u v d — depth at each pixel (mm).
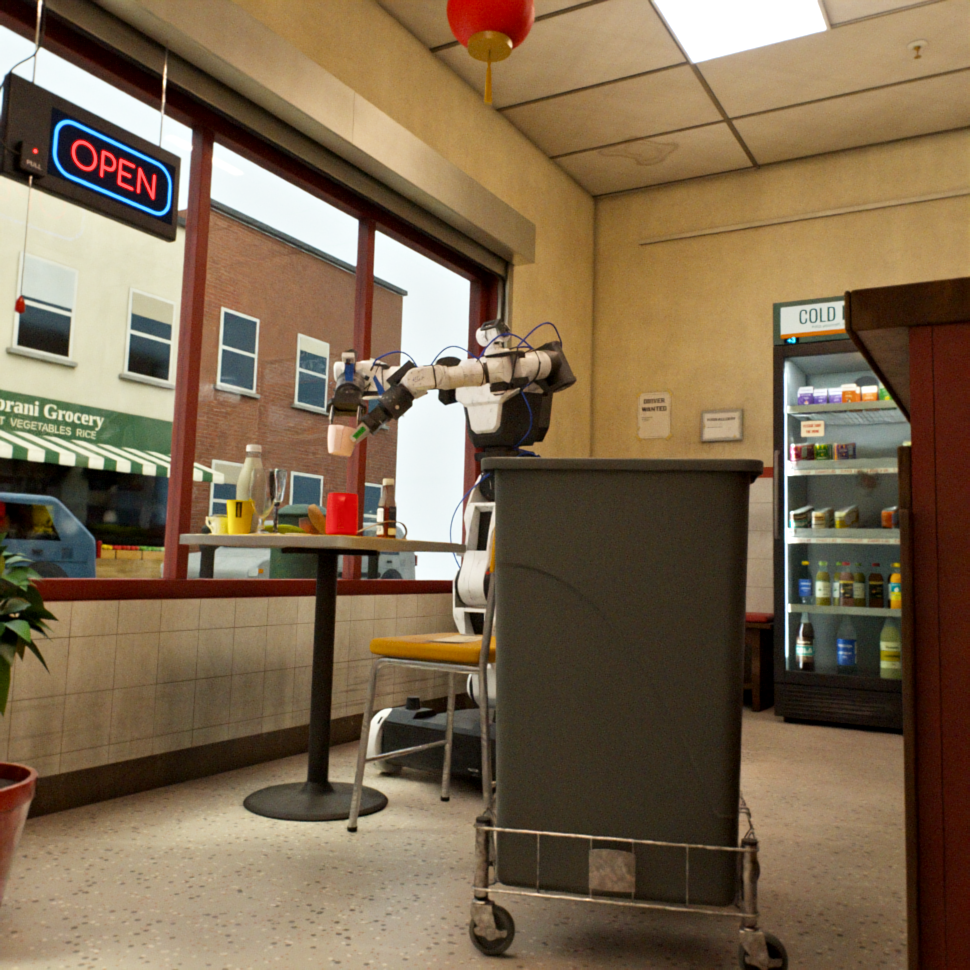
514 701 1670
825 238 5039
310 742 2629
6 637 1629
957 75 4229
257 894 1895
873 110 4570
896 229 4862
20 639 1685
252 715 3084
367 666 3633
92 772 2550
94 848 2161
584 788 1627
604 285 5670
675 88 4416
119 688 2633
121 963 1556
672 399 5377
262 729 3123
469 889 1959
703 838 1586
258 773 2966
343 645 3508
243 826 2374
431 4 3813
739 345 5214
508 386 2789
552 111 4674
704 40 3983
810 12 3763
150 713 2724
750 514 5085
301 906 1836
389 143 3557
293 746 3253
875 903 1946
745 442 5140
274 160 3336
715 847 1567
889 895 1997
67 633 2494
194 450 2981
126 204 2554
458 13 2905
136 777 2675
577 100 4557
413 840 2295
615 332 5601
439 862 2131
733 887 1582
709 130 4826
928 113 4583
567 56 4167
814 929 1793
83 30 2539
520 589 1686
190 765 2849
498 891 1627
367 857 2153
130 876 1980
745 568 1631
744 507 1630
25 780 1709
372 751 2963
